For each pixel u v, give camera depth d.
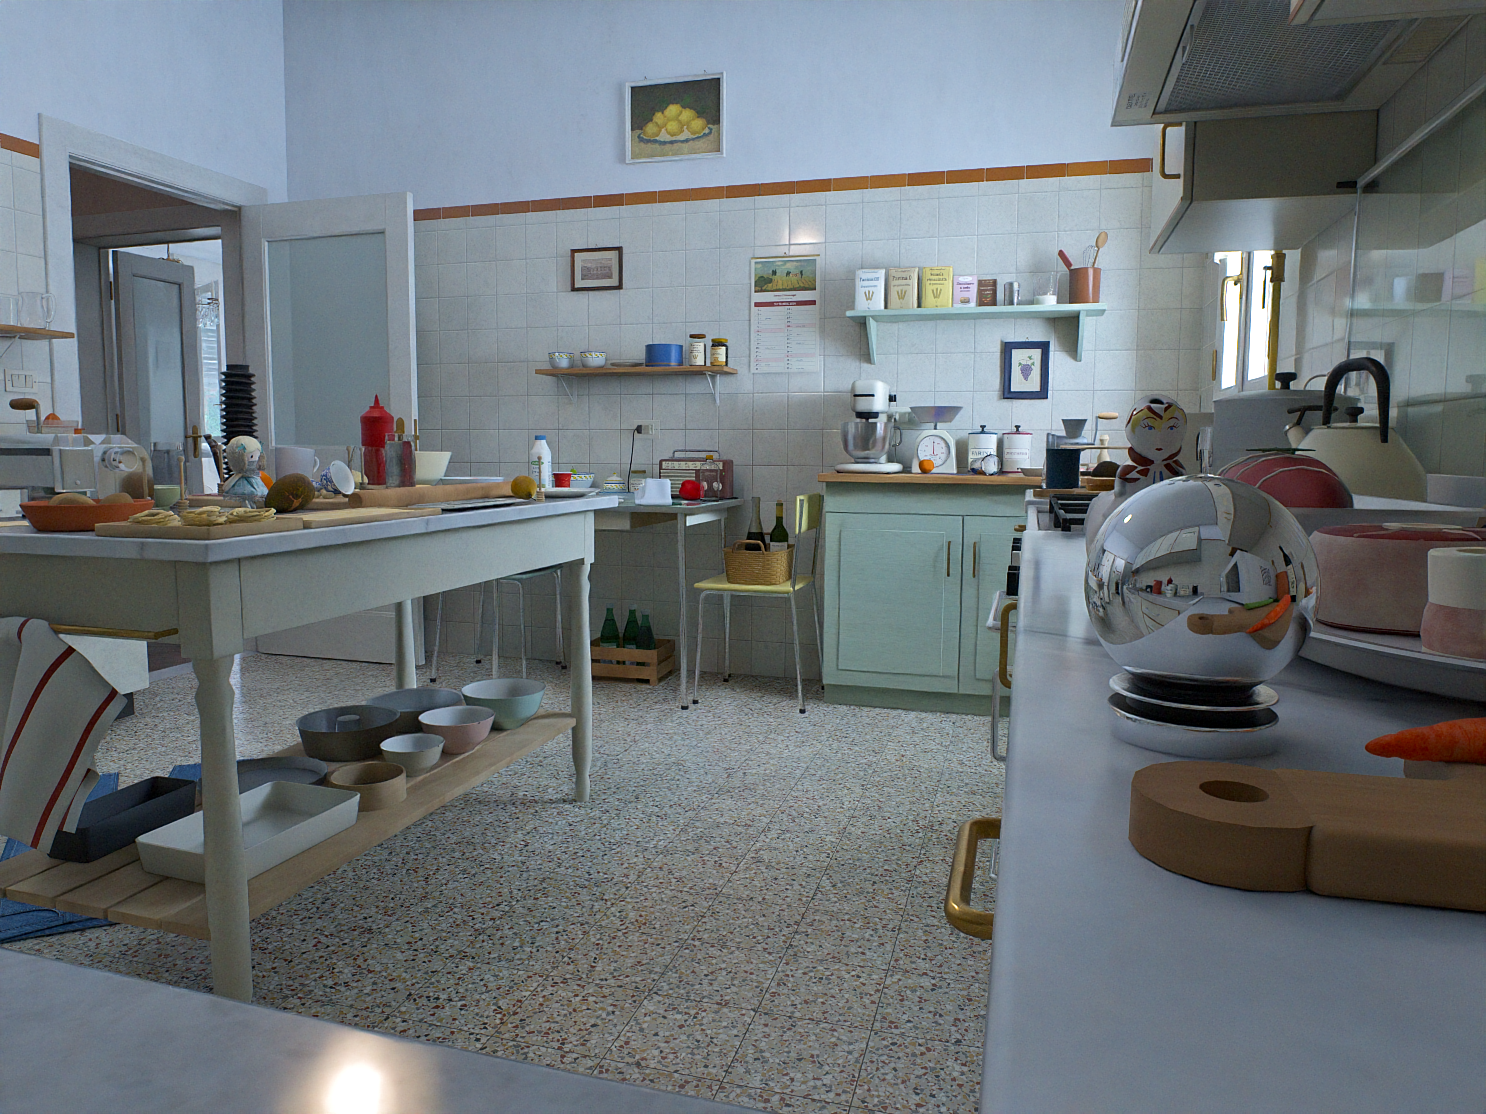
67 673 1.412
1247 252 2.801
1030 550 0.967
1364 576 0.484
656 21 4.017
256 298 4.332
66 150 3.501
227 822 1.436
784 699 3.778
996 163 3.704
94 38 3.596
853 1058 1.541
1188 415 2.196
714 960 1.840
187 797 1.875
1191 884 0.221
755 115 3.942
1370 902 0.212
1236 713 0.319
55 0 3.438
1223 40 1.481
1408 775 0.284
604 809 2.612
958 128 3.729
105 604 1.439
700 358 3.972
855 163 3.850
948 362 3.827
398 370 4.163
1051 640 0.508
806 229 3.930
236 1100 0.130
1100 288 3.645
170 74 3.931
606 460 4.272
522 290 4.305
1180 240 2.192
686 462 3.995
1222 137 1.823
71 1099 0.129
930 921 1.997
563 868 2.241
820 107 3.866
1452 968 0.184
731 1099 1.440
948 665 3.544
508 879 2.180
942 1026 1.628
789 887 2.152
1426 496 1.235
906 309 3.657
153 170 3.866
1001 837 0.258
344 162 4.494
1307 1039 0.162
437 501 2.189
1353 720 0.357
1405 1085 0.149
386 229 4.113
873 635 3.607
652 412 4.191
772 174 3.946
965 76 3.703
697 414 4.135
